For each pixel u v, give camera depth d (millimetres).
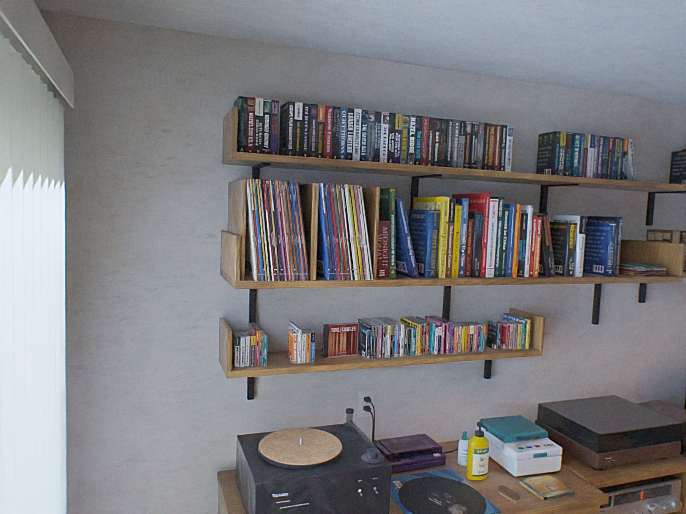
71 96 1341
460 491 1895
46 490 1182
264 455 1690
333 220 1703
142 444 1900
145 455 1907
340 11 1592
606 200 2533
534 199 2389
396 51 1964
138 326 1859
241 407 2012
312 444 1778
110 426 1857
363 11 1585
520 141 2335
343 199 1707
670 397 2805
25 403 931
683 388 2833
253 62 1912
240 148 1768
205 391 1960
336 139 1874
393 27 1712
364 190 1854
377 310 2171
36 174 1048
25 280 987
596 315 2547
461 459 2104
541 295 2452
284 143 1844
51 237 1212
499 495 1889
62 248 1368
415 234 1972
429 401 2296
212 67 1865
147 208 1834
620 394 2679
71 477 1829
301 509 1607
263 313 2009
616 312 2620
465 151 2067
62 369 1394
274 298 2018
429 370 2282
